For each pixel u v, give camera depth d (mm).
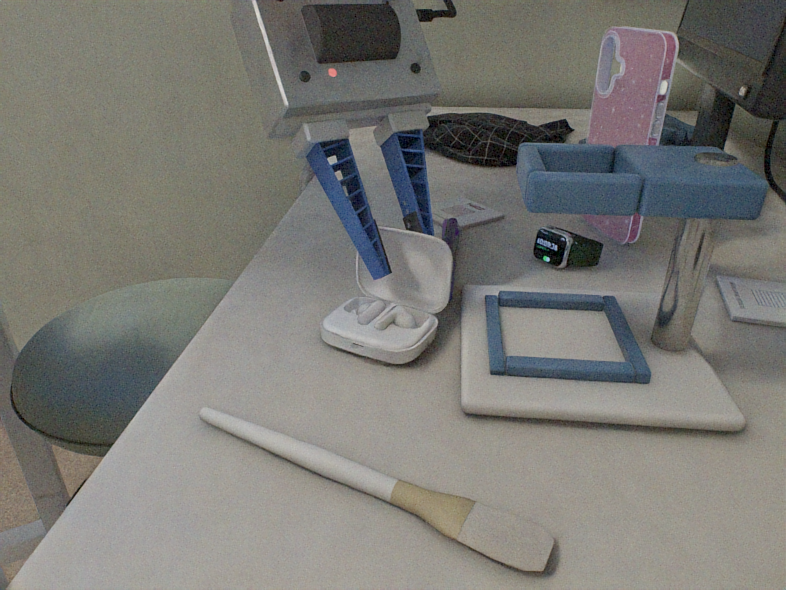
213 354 332
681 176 251
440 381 309
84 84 1029
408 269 355
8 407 772
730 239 474
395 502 231
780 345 338
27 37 1002
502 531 215
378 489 234
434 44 939
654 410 269
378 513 233
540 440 269
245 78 995
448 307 378
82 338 734
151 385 656
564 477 249
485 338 323
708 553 216
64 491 872
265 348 337
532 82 950
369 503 237
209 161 1071
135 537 223
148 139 1064
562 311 349
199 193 1102
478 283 408
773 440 269
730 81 485
